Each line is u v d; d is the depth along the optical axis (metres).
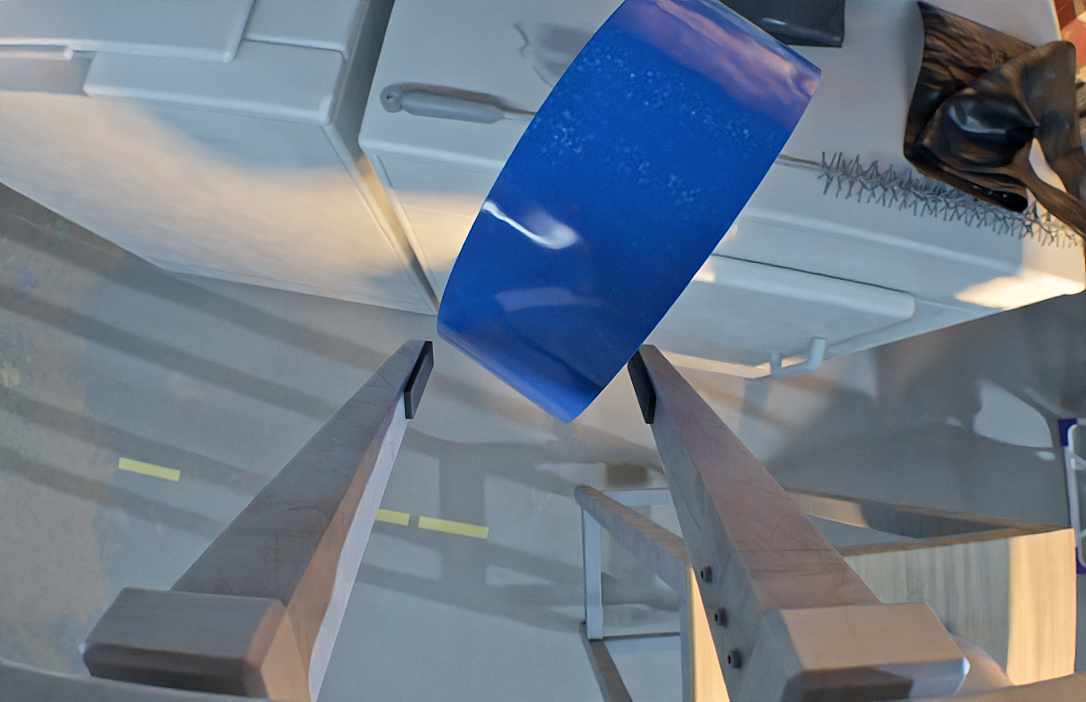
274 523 0.089
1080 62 0.806
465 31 0.538
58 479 1.324
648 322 0.131
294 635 0.076
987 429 1.445
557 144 0.125
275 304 1.412
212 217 0.889
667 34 0.128
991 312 0.662
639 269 0.128
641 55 0.125
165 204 0.857
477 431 1.388
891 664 0.063
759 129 0.124
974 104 0.519
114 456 1.340
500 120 0.526
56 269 1.399
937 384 1.456
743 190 0.123
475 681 1.305
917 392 1.451
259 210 0.821
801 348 0.869
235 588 0.076
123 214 0.944
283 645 0.070
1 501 1.307
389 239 0.861
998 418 1.451
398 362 0.154
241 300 1.409
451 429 1.386
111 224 1.021
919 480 1.417
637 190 0.124
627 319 0.132
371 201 0.722
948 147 0.530
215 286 1.411
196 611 0.068
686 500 0.113
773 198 0.526
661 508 1.381
